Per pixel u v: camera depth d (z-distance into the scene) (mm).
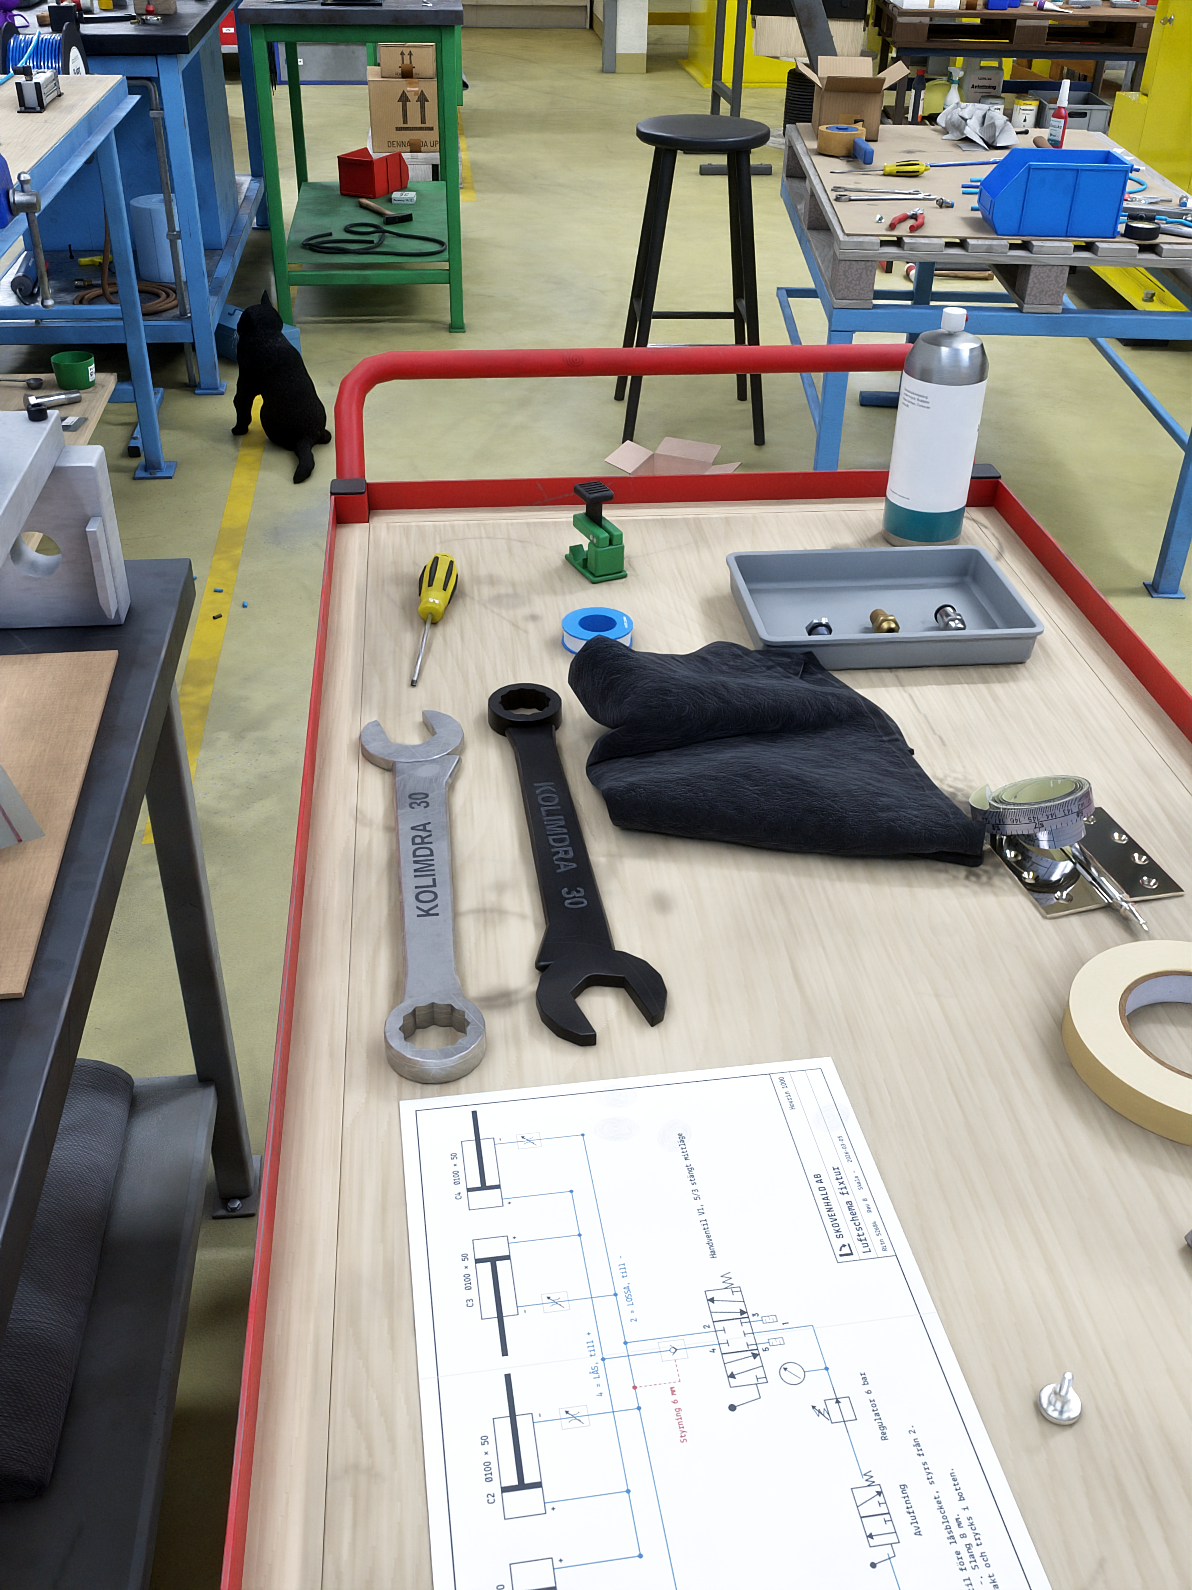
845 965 778
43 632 1236
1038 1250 626
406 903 799
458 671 1033
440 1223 631
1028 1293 608
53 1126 818
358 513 1236
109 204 3251
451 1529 520
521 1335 586
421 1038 727
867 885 836
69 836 996
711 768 874
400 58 6041
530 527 1239
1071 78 8752
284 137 7179
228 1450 1485
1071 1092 704
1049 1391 567
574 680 928
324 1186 648
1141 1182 658
